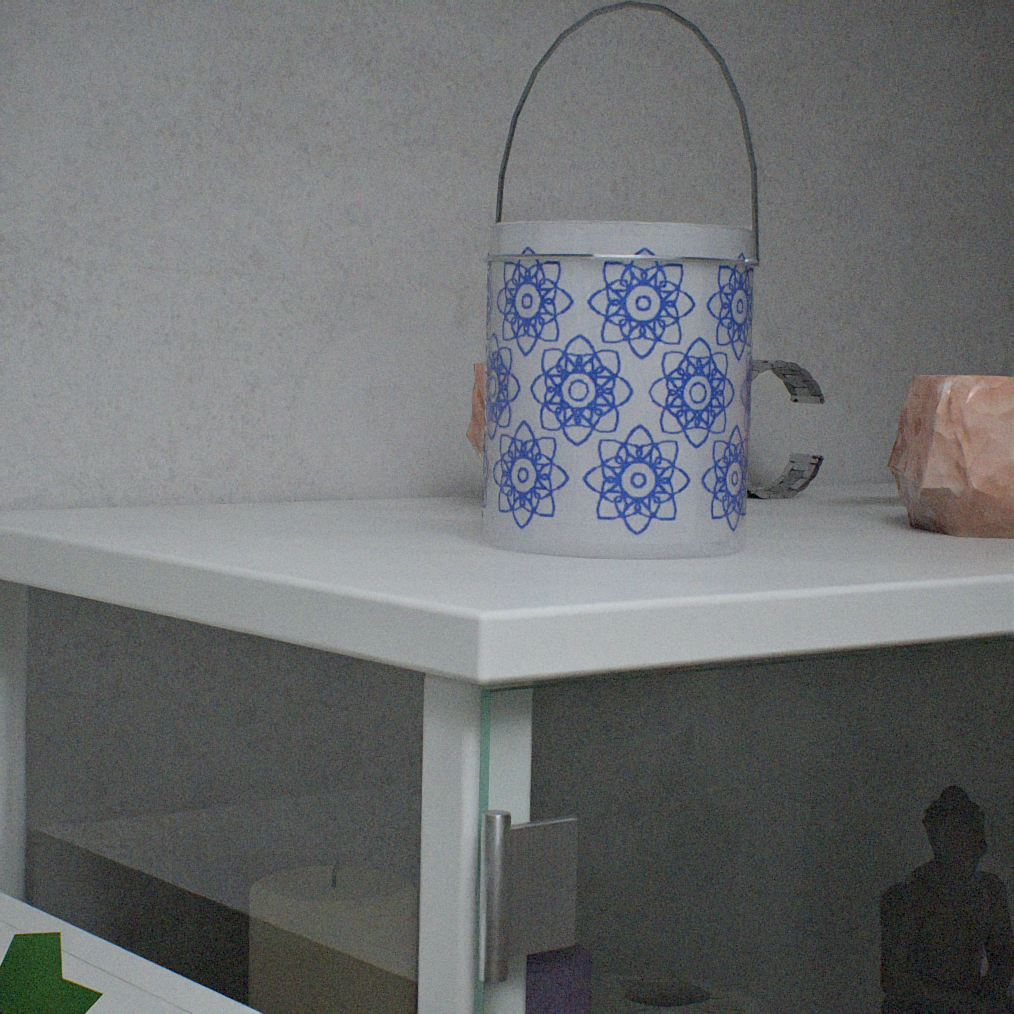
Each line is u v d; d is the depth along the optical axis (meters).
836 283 1.283
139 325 1.012
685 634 0.701
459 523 0.959
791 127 1.252
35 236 0.977
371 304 1.088
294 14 1.049
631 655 0.688
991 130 1.355
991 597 0.789
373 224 1.085
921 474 0.948
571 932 0.686
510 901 0.671
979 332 1.362
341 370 1.080
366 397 1.090
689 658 0.703
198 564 0.778
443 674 0.669
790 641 0.730
